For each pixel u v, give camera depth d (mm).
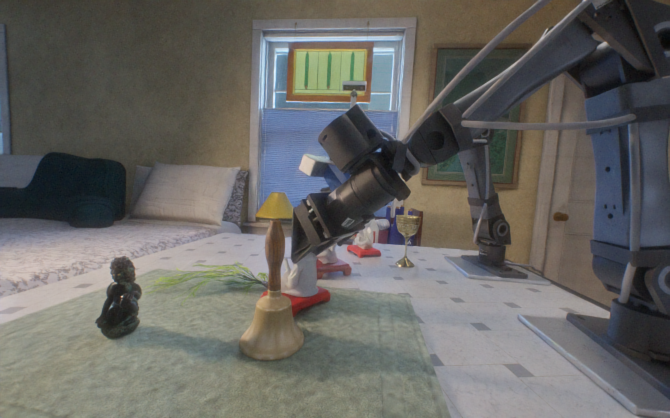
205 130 1916
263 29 1801
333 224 370
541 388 284
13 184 1710
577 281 1727
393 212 1797
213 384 260
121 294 333
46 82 2024
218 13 1841
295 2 1779
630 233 301
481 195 684
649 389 277
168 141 1953
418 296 523
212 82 1883
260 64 1824
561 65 298
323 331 368
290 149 1880
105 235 1134
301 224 381
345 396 254
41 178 1523
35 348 300
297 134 1868
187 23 1870
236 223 1790
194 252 766
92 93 1990
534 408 256
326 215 369
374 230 1482
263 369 285
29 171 1749
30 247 905
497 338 381
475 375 299
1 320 361
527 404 261
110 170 1523
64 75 2003
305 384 266
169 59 1905
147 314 389
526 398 269
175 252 755
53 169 1526
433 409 244
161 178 1665
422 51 1716
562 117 1657
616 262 330
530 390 280
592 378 300
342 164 344
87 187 1455
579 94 1637
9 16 2016
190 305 425
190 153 1941
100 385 251
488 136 639
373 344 343
